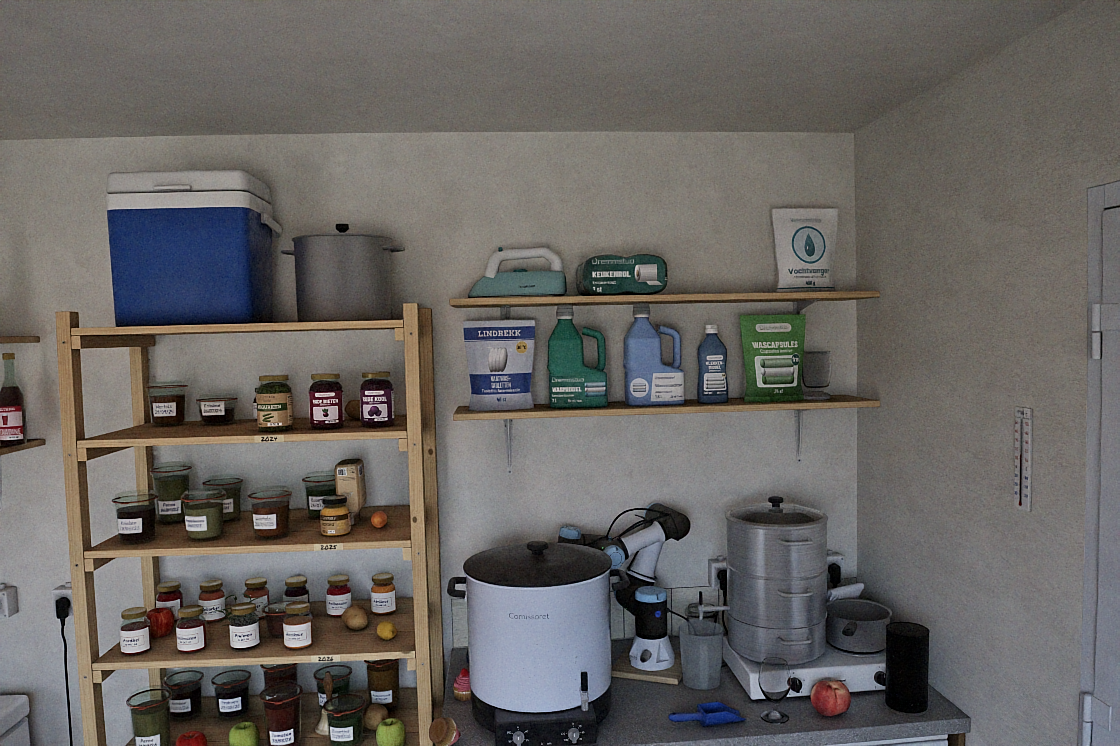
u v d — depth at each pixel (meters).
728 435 2.450
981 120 1.783
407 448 1.937
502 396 2.210
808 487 2.480
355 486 2.100
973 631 1.868
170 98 1.920
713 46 1.674
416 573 1.950
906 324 2.158
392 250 2.132
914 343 2.118
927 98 2.008
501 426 2.391
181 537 2.009
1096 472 1.458
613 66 1.790
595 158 2.378
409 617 2.198
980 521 1.834
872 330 2.360
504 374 2.210
